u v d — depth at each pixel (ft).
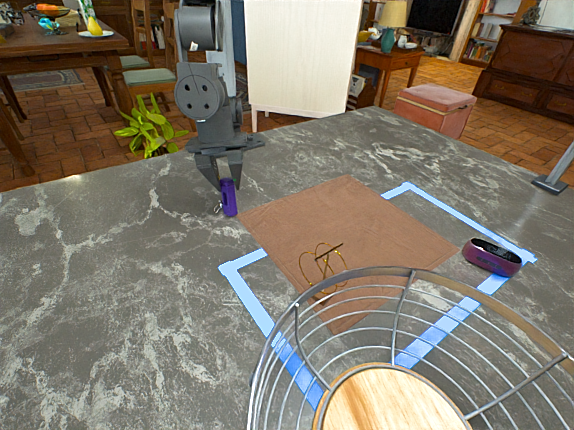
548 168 7.846
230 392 1.160
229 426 1.074
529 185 2.449
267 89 7.849
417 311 1.478
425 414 1.077
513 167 2.675
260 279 1.588
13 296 1.443
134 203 2.038
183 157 2.552
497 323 1.446
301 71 7.382
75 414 1.081
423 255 1.773
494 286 1.620
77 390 1.142
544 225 2.051
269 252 1.735
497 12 15.584
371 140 2.979
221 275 1.597
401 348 1.328
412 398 1.116
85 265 1.608
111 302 1.441
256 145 2.726
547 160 8.202
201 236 1.819
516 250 1.845
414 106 8.034
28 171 6.446
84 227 1.835
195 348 1.287
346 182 2.354
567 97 10.145
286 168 2.486
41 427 1.047
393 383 1.154
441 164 2.659
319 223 1.955
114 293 1.481
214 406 1.121
